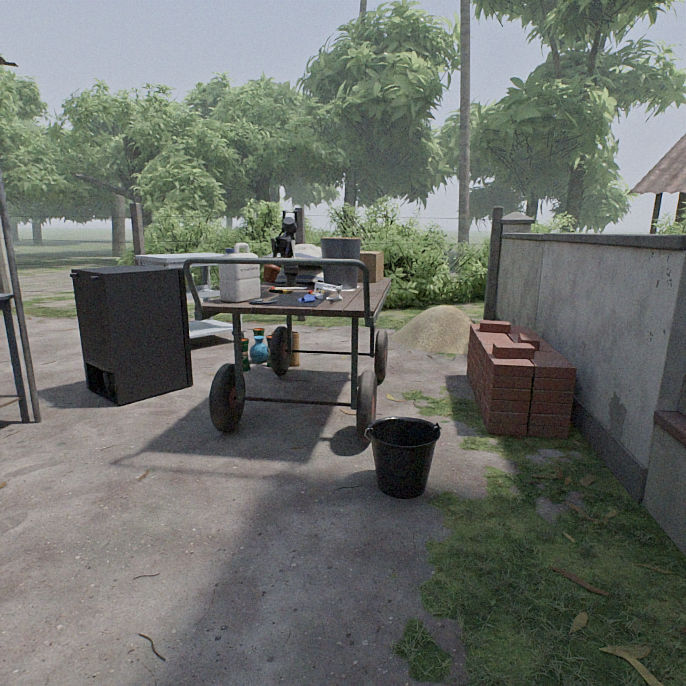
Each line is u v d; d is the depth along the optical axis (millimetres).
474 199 21411
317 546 1641
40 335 4848
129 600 1397
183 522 1770
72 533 1702
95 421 2693
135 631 1290
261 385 3336
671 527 1686
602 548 1641
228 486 2021
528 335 2828
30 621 1320
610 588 1457
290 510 1851
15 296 2485
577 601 1405
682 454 1638
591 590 1440
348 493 1974
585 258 2621
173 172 12195
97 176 14595
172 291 3065
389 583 1471
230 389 2496
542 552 1618
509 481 2077
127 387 2931
